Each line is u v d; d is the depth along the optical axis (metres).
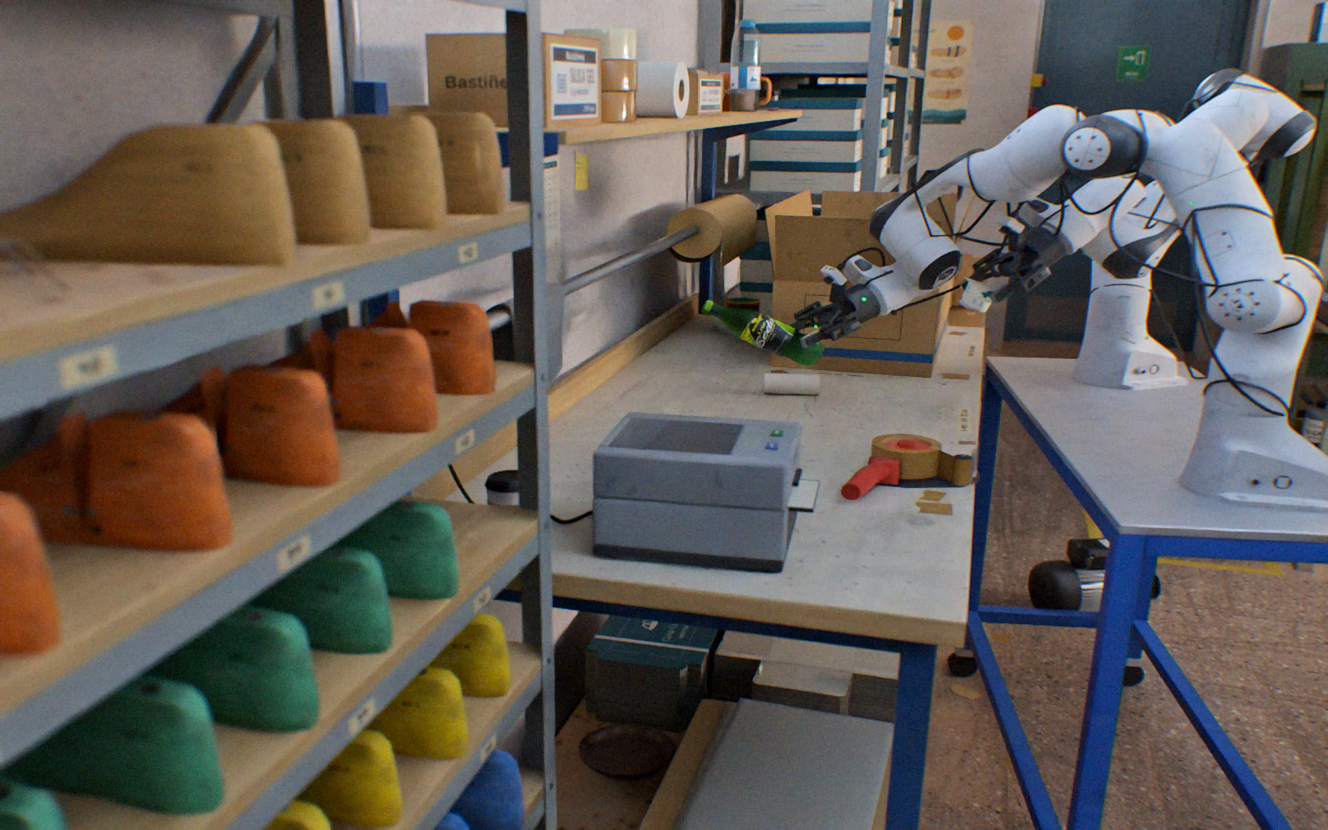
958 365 2.550
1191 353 6.398
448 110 1.402
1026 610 2.780
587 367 2.288
